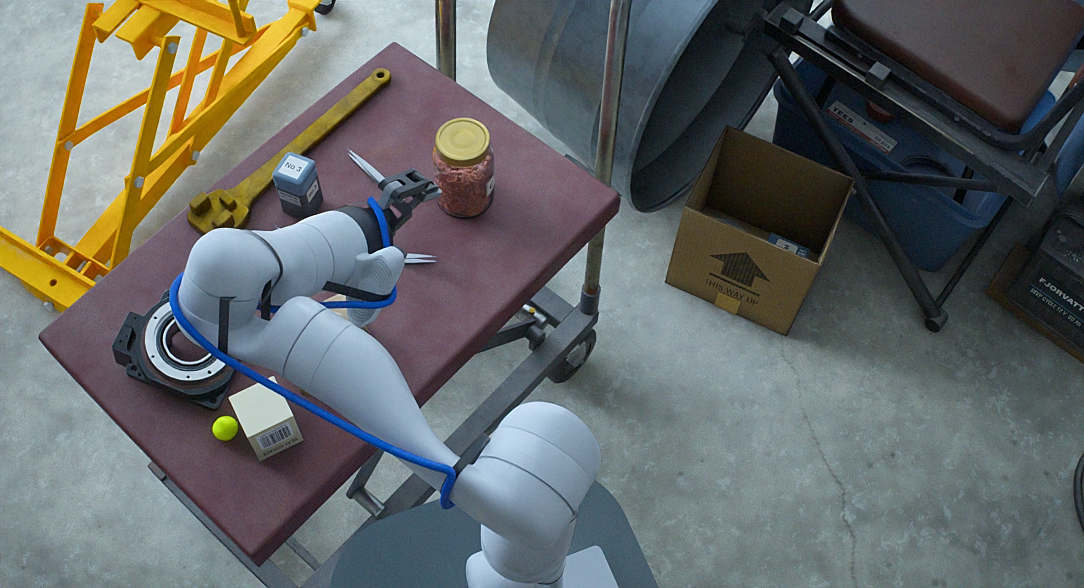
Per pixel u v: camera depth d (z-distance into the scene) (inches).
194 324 35.33
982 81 69.87
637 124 71.90
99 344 53.74
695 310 84.04
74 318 54.46
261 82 93.01
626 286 84.98
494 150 60.28
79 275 78.70
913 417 79.76
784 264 75.64
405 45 97.25
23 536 73.48
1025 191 68.42
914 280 81.38
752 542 74.78
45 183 89.08
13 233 86.46
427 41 97.54
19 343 81.30
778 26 74.93
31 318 82.45
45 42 97.47
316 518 75.05
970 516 75.79
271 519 49.42
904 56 71.53
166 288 55.47
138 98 83.99
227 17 72.46
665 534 75.01
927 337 83.25
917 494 76.65
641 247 86.82
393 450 33.52
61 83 94.81
